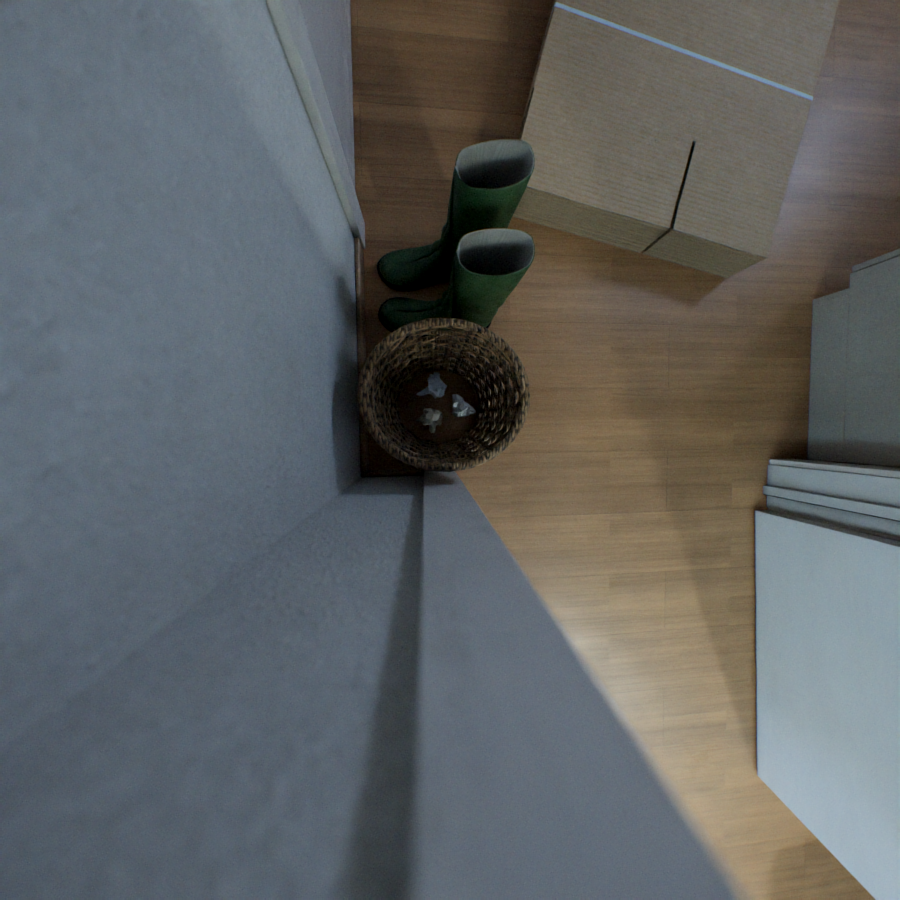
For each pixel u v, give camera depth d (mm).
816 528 777
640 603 908
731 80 759
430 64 792
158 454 189
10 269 123
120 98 169
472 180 556
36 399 130
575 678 130
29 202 129
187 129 217
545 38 743
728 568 930
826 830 792
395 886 82
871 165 919
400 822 96
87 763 113
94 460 152
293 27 362
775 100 772
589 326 859
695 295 884
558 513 873
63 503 139
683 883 72
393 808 99
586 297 855
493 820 84
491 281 510
